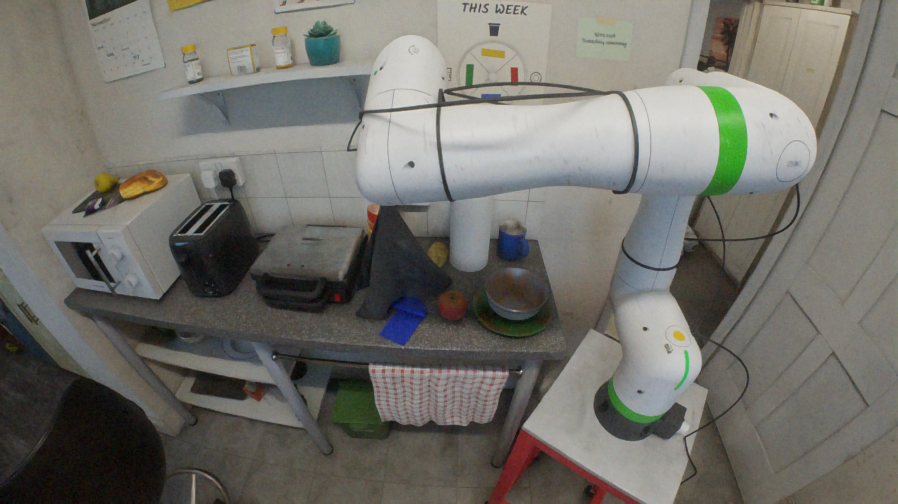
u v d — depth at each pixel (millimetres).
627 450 579
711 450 1243
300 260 831
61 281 801
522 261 995
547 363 1304
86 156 880
